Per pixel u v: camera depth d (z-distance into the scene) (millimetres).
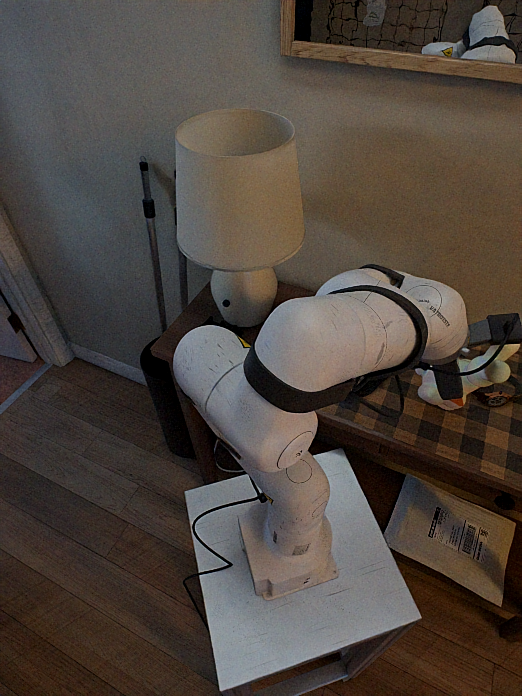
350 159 860
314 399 348
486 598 1159
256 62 816
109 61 949
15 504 1568
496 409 855
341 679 1215
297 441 373
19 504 1568
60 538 1485
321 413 857
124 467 1659
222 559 710
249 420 367
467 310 972
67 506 1560
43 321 1812
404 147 801
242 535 693
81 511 1547
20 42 1018
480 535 1244
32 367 2003
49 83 1060
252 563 664
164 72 910
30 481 1627
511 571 1209
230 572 726
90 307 1702
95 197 1263
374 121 794
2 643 1285
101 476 1635
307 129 858
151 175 1114
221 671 636
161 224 1217
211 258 803
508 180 762
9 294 1701
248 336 1002
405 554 1237
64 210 1367
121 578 1398
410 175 830
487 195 794
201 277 1293
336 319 342
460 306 482
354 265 1024
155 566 1420
